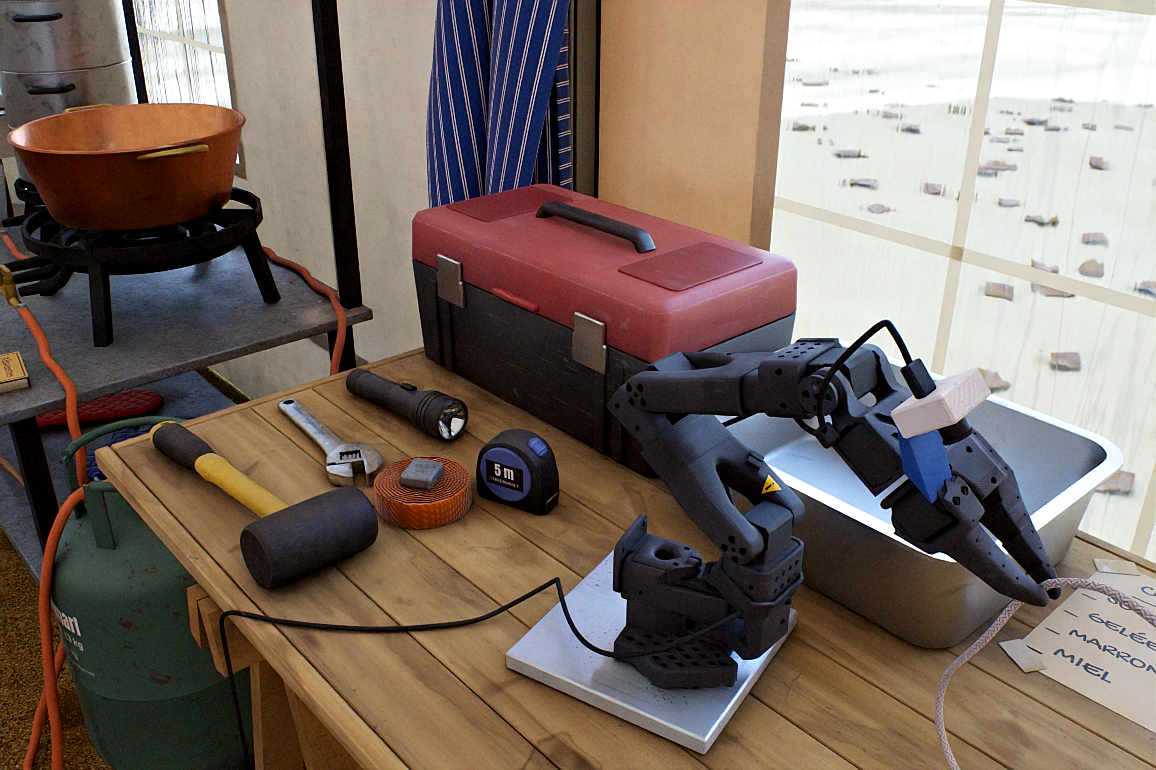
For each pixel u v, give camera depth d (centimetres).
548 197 121.4
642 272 98.7
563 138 140.4
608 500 96.6
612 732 70.3
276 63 216.7
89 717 152.1
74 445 146.0
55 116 184.9
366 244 209.2
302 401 114.3
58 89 199.1
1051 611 82.0
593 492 97.8
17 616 198.6
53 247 167.8
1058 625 80.3
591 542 90.5
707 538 91.1
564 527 92.5
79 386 157.8
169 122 195.0
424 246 116.6
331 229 218.6
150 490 98.0
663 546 74.9
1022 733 70.1
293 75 213.0
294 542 82.1
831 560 81.2
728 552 66.6
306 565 83.1
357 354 227.0
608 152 145.9
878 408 57.4
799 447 105.4
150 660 143.1
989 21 99.4
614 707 71.1
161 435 102.3
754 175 127.1
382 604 82.6
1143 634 79.2
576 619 78.6
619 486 98.8
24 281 174.0
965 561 56.6
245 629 81.3
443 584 85.0
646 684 72.3
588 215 109.3
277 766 108.1
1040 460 90.5
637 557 73.6
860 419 56.6
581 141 144.9
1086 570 86.9
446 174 141.7
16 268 178.9
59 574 141.7
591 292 97.5
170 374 165.0
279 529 82.1
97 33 203.4
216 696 150.2
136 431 226.8
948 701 73.0
